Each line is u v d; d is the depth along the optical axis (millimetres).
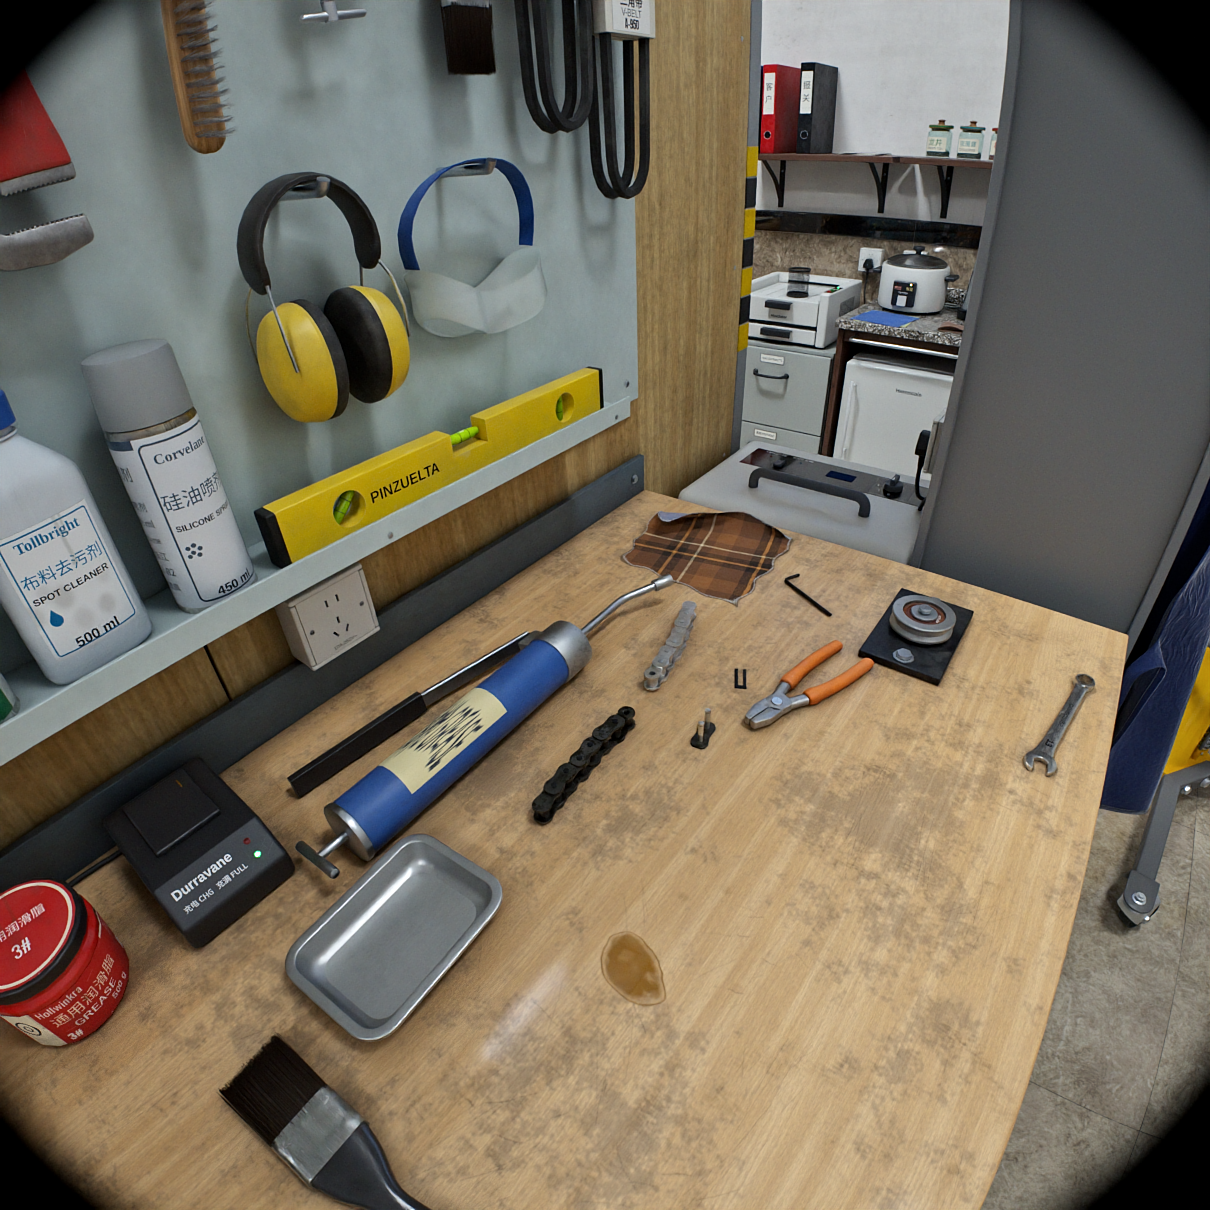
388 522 608
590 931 510
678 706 703
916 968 467
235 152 477
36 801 532
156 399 432
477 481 680
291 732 700
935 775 611
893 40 2128
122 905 534
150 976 483
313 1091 405
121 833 535
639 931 508
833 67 2246
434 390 713
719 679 734
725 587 876
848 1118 391
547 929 513
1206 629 815
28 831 532
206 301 503
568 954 496
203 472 477
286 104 491
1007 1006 437
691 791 614
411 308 656
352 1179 364
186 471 464
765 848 561
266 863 533
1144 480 714
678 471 1234
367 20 512
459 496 667
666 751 654
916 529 1052
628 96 746
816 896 522
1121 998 1165
